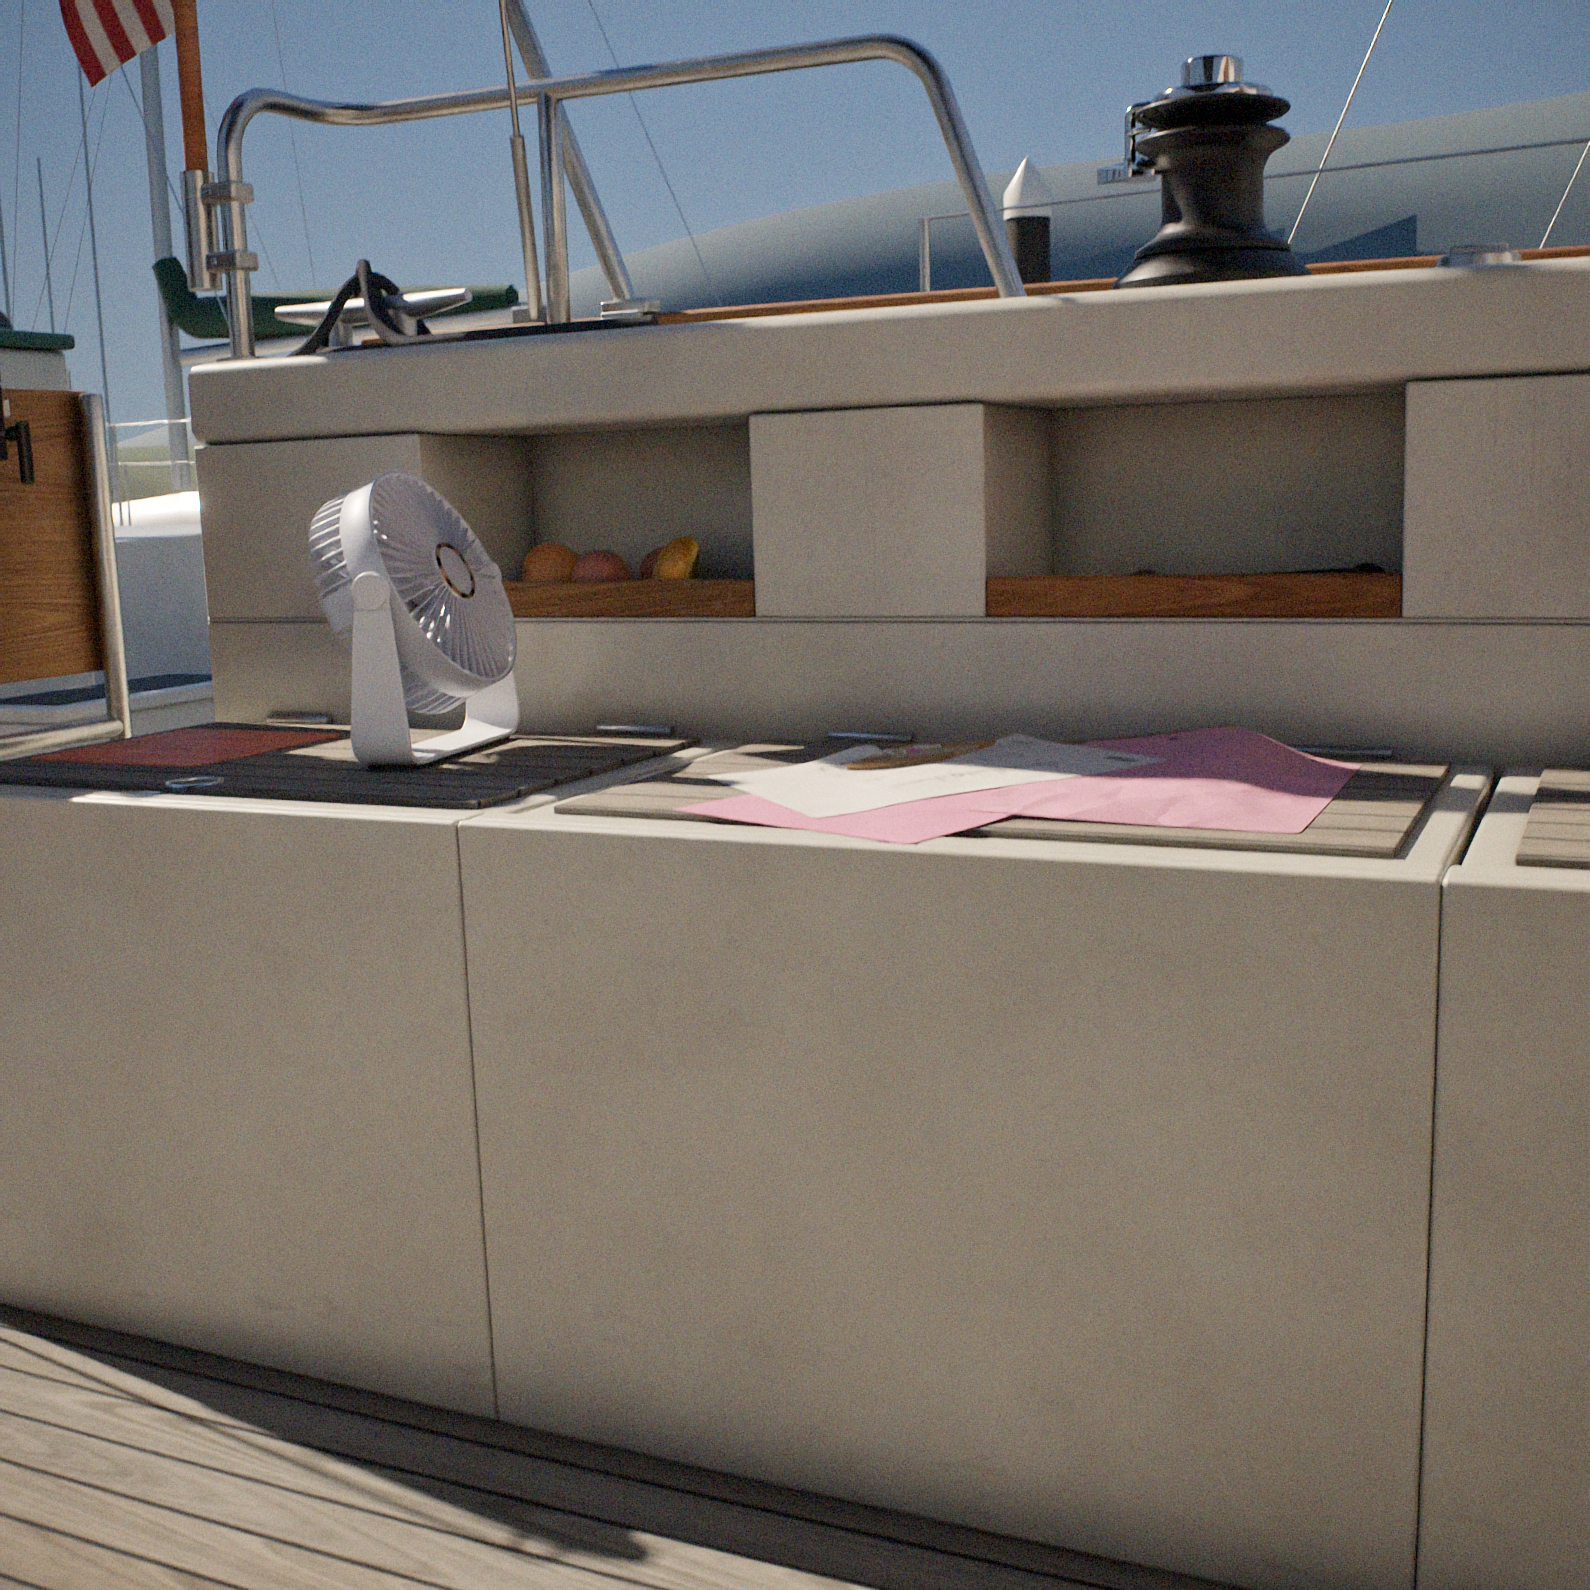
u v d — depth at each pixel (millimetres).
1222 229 1494
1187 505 1641
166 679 3069
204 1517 1196
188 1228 1414
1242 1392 1060
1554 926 943
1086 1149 1077
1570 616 1336
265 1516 1196
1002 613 1525
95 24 1851
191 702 2963
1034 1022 1078
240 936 1338
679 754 1563
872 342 1534
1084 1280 1092
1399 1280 1009
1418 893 970
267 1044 1345
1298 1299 1036
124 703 1940
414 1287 1323
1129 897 1040
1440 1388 1009
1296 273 1486
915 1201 1132
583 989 1213
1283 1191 1029
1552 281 1303
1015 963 1077
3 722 2729
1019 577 1514
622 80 1859
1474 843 1084
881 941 1112
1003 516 1563
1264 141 1489
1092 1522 1117
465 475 1821
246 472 1845
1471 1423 1005
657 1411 1246
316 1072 1328
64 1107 1452
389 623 1447
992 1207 1110
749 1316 1200
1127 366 1445
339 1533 1174
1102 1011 1058
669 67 1836
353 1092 1316
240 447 1843
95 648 1936
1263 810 1164
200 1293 1420
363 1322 1350
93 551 1911
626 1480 1229
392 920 1274
